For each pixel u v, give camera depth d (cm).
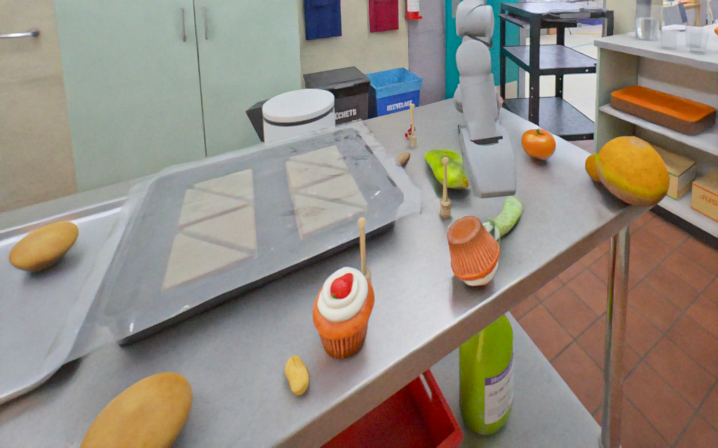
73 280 47.5
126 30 150.8
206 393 34.8
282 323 41.6
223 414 33.1
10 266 50.0
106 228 57.1
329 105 161.4
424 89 287.2
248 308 43.5
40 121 170.1
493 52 293.5
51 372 35.3
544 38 614.4
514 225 56.9
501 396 75.9
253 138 181.1
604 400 72.5
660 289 134.7
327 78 214.0
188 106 164.9
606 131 201.9
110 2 147.3
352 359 37.7
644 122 175.8
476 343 76.4
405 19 272.5
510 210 56.7
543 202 62.3
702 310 126.3
